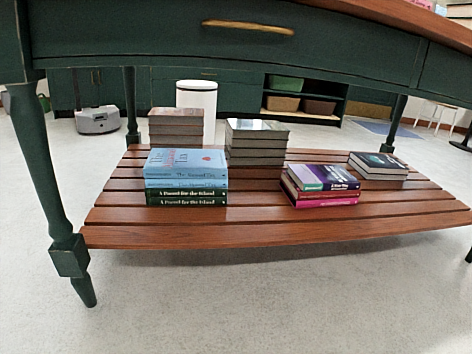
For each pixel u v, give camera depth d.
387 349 0.567
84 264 0.537
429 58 0.415
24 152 0.372
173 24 0.336
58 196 0.449
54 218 0.452
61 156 1.403
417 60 0.416
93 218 0.646
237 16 0.344
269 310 0.674
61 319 0.558
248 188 0.875
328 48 0.386
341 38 0.380
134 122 1.118
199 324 0.616
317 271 0.819
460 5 0.486
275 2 0.340
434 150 2.352
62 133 1.756
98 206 0.711
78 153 1.461
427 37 0.391
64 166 1.295
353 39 0.383
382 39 0.387
